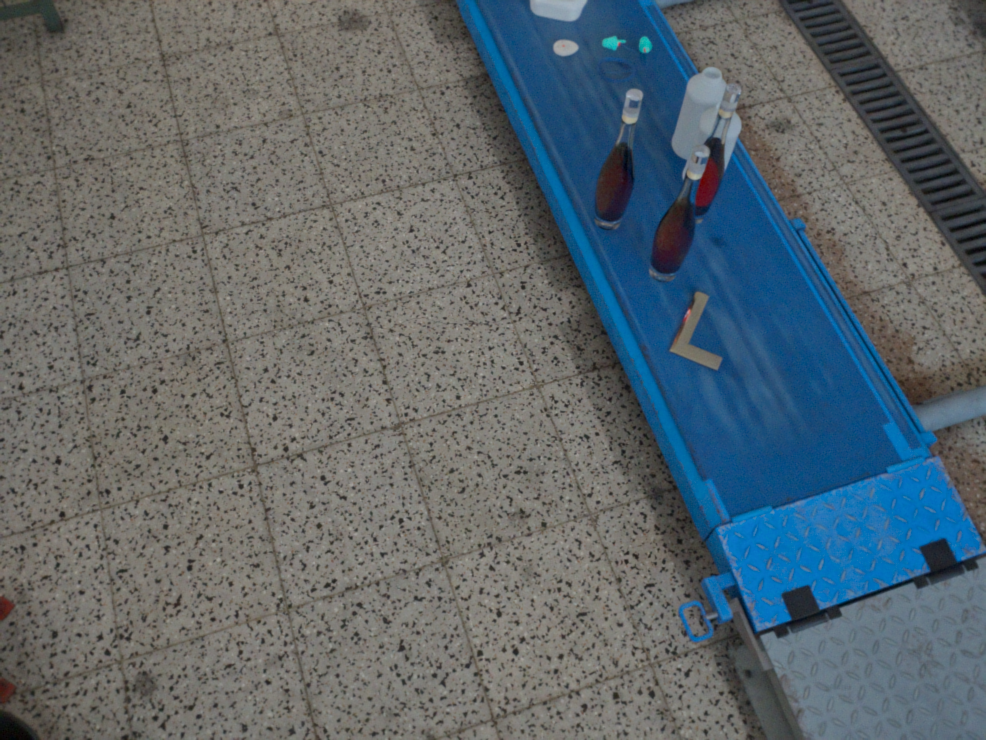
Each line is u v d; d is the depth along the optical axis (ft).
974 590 5.425
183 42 7.924
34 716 5.244
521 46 7.384
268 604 5.591
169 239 6.902
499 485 6.009
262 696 5.331
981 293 6.861
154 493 5.918
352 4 8.215
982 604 5.392
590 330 6.610
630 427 6.240
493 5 7.611
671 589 5.703
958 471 6.146
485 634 5.538
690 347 6.019
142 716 5.260
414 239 6.963
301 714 5.288
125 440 6.093
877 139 7.597
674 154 6.866
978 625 5.338
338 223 7.018
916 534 5.519
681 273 6.337
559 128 6.963
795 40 8.143
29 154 7.268
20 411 6.176
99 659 5.407
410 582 5.680
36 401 6.215
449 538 5.825
